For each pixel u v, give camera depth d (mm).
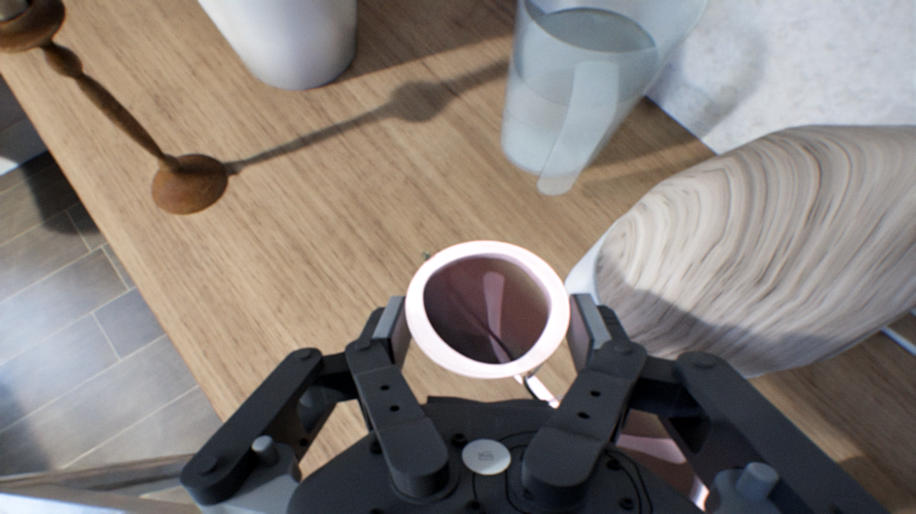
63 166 332
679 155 301
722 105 276
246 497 96
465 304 159
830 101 229
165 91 345
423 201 304
